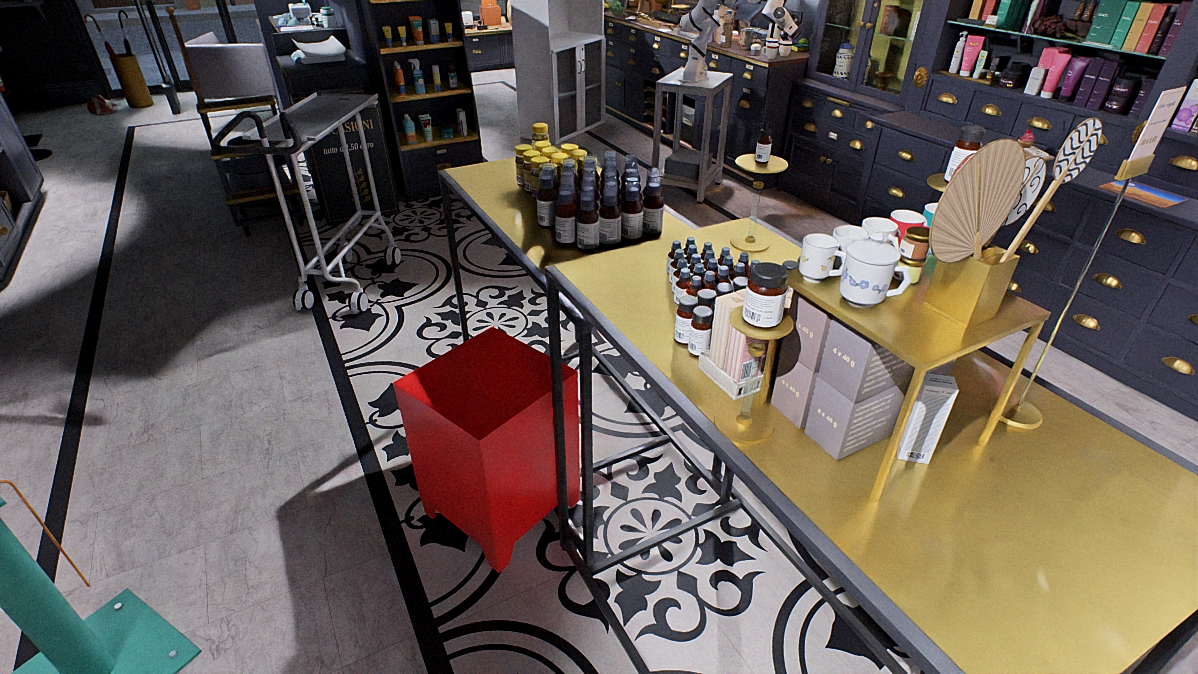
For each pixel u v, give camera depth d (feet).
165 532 7.269
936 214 2.462
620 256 5.271
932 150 11.093
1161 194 8.804
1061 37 10.429
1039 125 10.097
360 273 12.201
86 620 6.346
